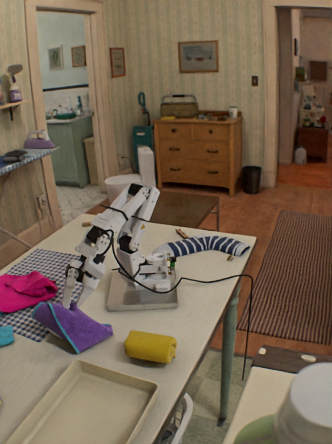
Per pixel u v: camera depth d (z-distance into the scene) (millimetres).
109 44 3559
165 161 3967
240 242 1032
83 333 681
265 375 510
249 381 502
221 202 3703
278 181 4234
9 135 2568
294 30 4621
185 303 819
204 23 3535
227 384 1312
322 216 3254
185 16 3574
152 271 836
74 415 536
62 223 3307
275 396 470
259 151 3928
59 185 4527
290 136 4690
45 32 4302
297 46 4883
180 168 3932
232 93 3769
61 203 3929
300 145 4959
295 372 509
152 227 1193
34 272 920
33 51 2585
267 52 3408
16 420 520
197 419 1442
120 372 590
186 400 1257
